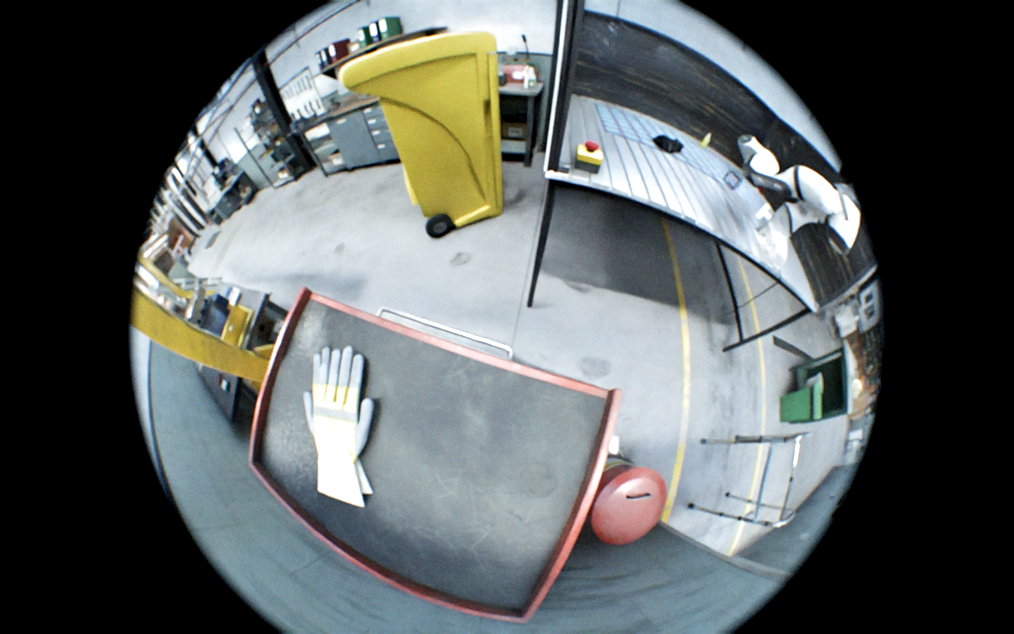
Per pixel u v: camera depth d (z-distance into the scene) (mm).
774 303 1402
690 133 828
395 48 303
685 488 924
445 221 1386
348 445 271
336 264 1459
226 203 1906
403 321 1291
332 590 162
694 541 503
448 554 236
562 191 1704
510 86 1151
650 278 1411
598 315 1308
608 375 1186
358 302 1339
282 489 243
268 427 284
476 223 1553
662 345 1244
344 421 285
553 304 1329
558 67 225
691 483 930
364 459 286
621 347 1241
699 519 818
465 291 1357
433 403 321
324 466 255
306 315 371
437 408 319
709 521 793
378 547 229
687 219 480
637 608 221
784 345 1229
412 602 244
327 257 1491
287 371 329
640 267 1440
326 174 1964
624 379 1177
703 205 501
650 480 609
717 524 765
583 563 527
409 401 321
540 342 1251
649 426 1081
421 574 216
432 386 330
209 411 406
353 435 276
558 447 300
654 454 1023
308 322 365
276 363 323
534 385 332
